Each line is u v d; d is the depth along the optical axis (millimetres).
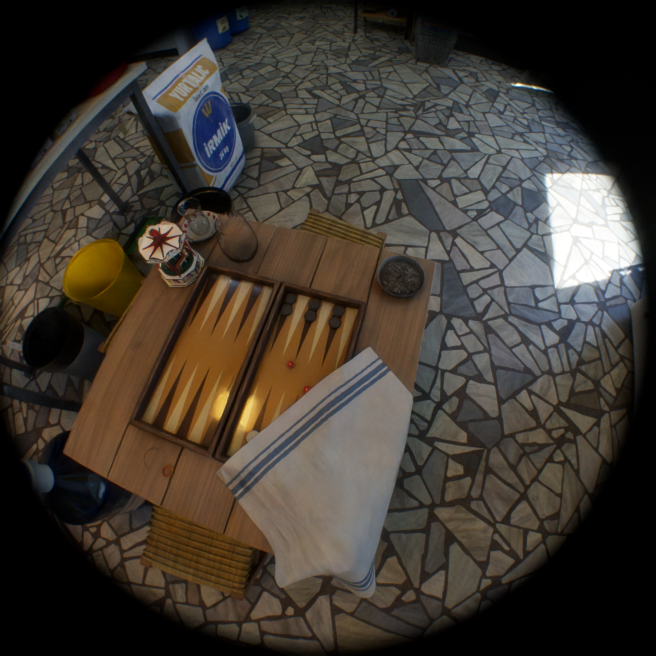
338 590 839
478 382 1070
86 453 559
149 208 1476
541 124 1656
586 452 944
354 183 1465
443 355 1115
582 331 1121
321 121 1678
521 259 1262
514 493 918
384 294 667
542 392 1041
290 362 598
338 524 432
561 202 1387
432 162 1508
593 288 1194
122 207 1446
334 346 620
